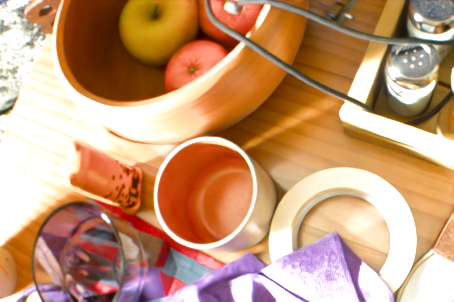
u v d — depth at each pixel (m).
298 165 0.433
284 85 0.439
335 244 0.402
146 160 0.435
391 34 0.381
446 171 0.432
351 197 0.430
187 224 0.409
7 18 0.463
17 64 0.565
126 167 0.398
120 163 0.387
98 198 0.363
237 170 0.432
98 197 0.360
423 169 0.432
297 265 0.394
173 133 0.339
